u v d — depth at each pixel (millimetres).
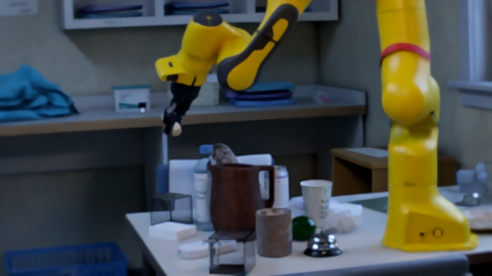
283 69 4376
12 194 4087
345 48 4066
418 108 1828
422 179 1916
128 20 3815
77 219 4186
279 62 4366
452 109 3100
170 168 2722
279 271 1794
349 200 2518
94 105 4125
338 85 4188
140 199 4258
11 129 3451
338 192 3359
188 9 4205
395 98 1831
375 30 3715
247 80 2061
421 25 1888
